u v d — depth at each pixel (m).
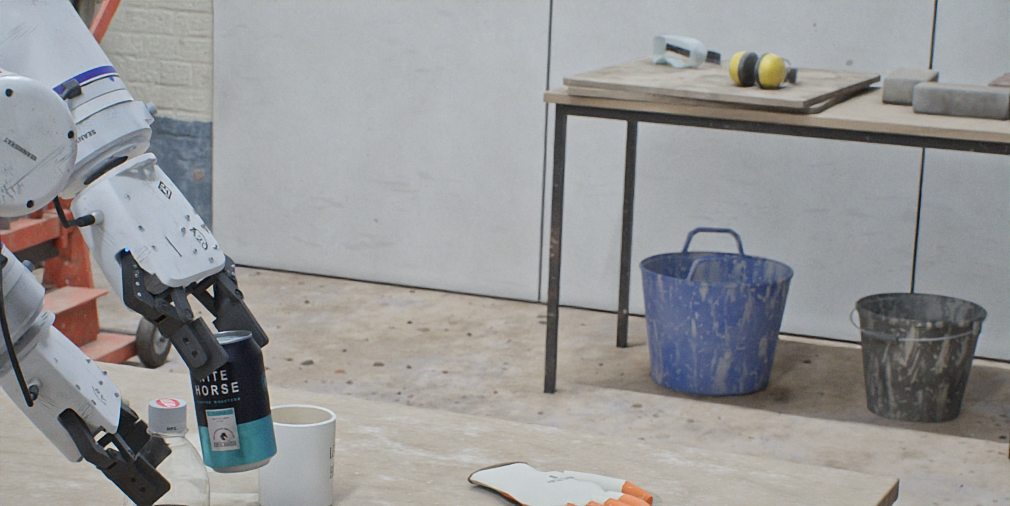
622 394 5.720
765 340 5.733
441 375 5.834
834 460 5.236
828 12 6.150
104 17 5.643
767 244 6.344
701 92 5.358
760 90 5.406
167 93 6.983
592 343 6.218
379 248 6.790
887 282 6.241
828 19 6.154
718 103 5.365
